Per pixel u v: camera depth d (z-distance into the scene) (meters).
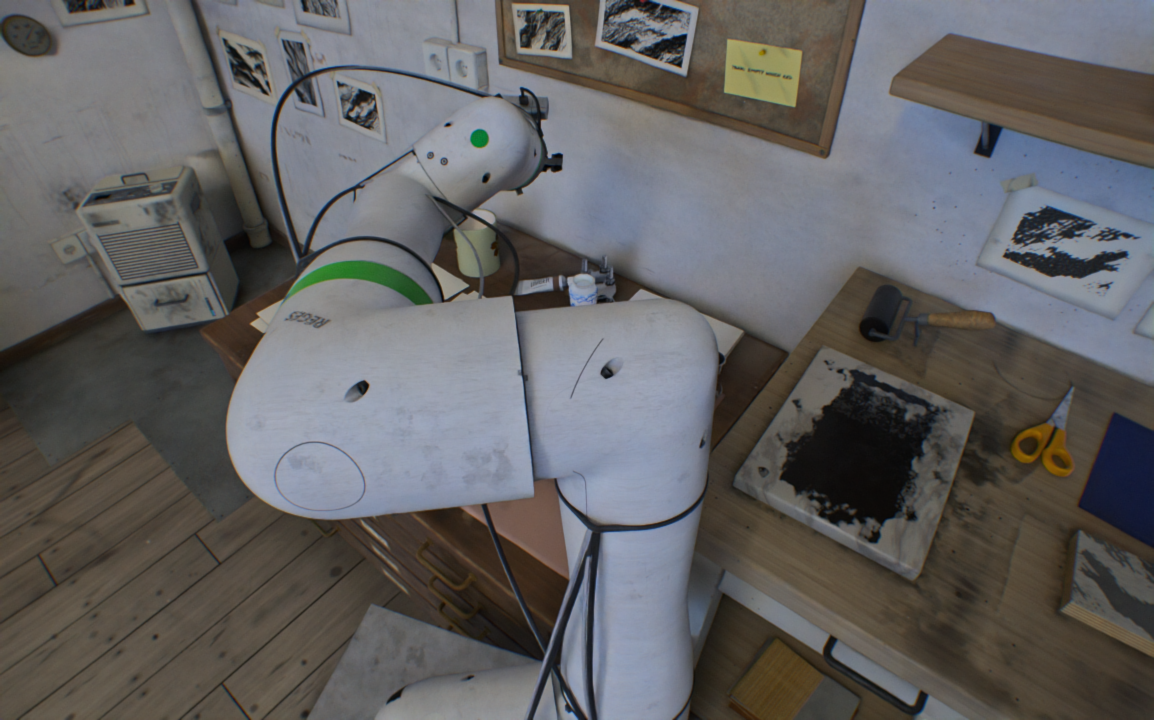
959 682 0.553
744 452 0.761
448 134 0.682
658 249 1.362
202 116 2.295
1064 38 0.722
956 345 0.909
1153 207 0.755
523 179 0.775
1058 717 0.529
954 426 0.764
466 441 0.332
